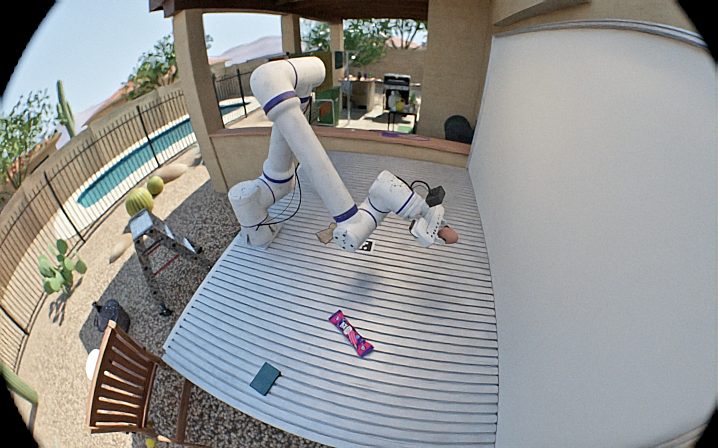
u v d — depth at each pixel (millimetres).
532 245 660
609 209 317
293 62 570
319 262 1039
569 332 385
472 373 679
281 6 2367
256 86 529
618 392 174
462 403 610
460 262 1046
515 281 738
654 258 182
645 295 190
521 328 615
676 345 89
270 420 552
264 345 745
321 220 1255
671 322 115
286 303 881
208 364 658
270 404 601
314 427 552
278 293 913
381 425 573
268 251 1080
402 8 3130
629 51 148
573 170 456
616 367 207
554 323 455
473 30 1779
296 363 708
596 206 363
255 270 994
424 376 682
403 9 3142
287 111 578
